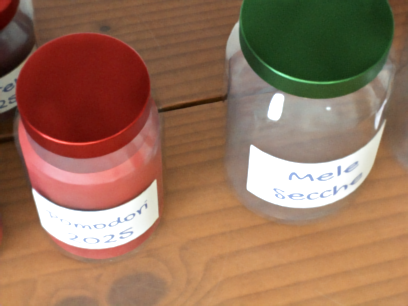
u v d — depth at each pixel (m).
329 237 0.627
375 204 0.638
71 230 0.579
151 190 0.570
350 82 0.515
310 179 0.577
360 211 0.635
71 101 0.522
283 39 0.523
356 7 0.533
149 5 0.711
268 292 0.609
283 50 0.520
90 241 0.587
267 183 0.591
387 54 0.525
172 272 0.615
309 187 0.585
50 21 0.704
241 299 0.607
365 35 0.525
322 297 0.608
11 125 0.664
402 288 0.611
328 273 0.615
